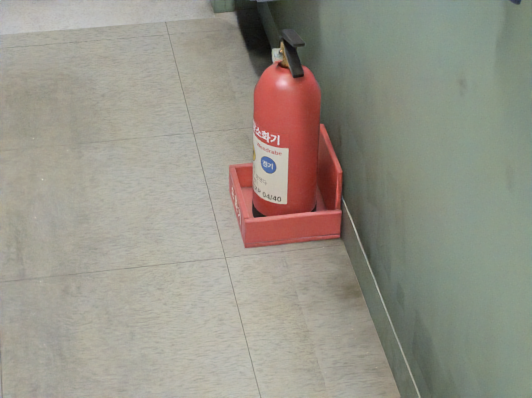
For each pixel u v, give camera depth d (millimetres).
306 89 2506
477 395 1886
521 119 1597
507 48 1621
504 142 1666
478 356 1863
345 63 2503
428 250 2064
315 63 2781
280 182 2606
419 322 2160
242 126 3004
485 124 1732
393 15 2128
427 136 2005
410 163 2117
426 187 2039
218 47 3284
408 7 2037
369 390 2339
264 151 2580
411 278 2182
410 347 2235
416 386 2221
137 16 3395
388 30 2168
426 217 2056
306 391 2335
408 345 2247
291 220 2628
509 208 1672
